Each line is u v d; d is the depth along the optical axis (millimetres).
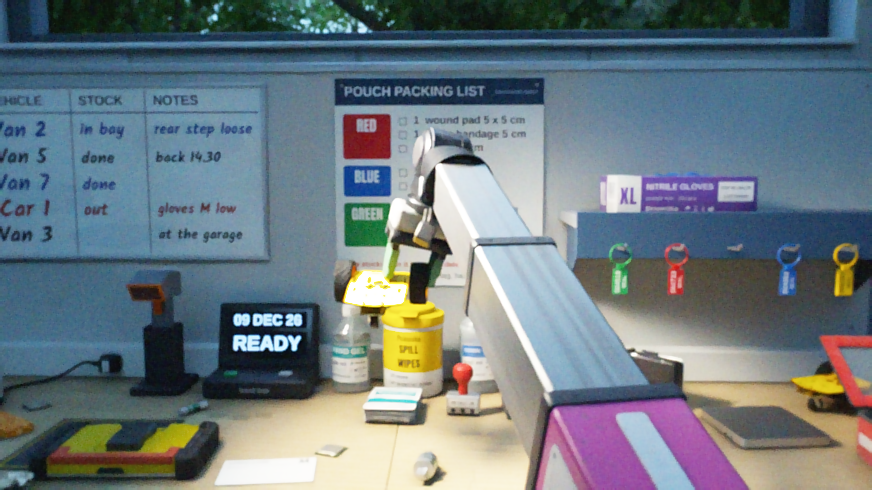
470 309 740
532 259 700
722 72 1373
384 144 1404
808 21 1489
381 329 1448
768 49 1402
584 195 1406
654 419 495
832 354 1121
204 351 1424
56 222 1438
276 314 1398
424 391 1299
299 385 1297
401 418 1173
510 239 729
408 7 6411
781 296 1415
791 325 1421
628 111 1386
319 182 1420
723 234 1201
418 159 1007
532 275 673
